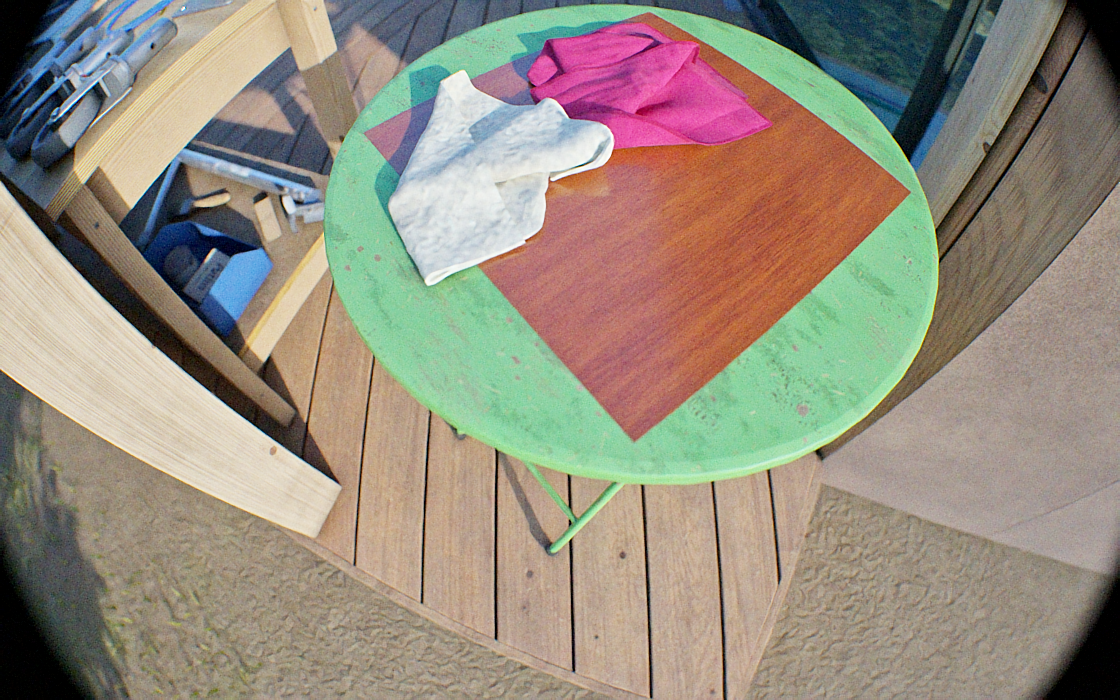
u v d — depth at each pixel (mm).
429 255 414
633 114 466
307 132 1587
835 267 422
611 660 884
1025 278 469
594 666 879
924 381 704
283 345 1207
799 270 420
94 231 501
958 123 630
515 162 444
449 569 972
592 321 398
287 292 1066
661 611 930
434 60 567
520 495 1046
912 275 420
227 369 863
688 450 351
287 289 1064
